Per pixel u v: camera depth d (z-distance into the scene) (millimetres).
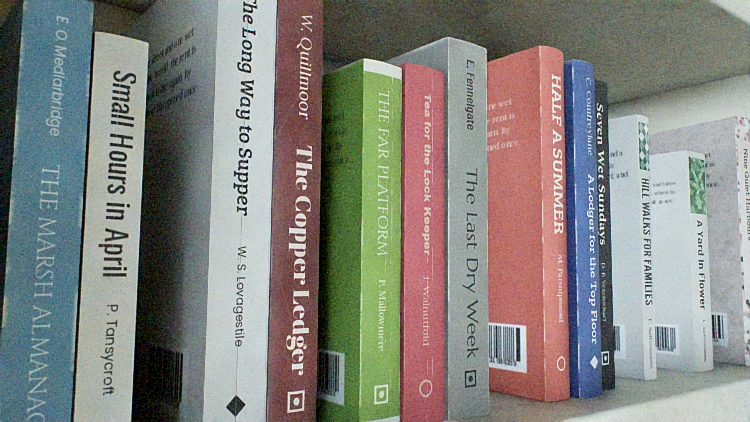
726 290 564
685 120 708
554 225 400
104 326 221
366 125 317
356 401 305
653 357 475
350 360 311
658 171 542
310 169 293
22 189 208
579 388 399
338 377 318
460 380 339
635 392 420
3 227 213
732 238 562
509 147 422
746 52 594
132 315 227
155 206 315
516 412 357
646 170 487
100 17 497
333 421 319
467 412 340
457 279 343
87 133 225
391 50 598
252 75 281
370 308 311
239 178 273
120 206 227
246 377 269
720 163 575
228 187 270
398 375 319
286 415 277
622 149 493
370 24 536
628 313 480
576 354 401
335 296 325
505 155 424
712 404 438
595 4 491
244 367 268
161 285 302
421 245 331
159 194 312
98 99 225
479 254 355
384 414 311
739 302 553
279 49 290
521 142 414
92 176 222
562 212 406
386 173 322
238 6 279
